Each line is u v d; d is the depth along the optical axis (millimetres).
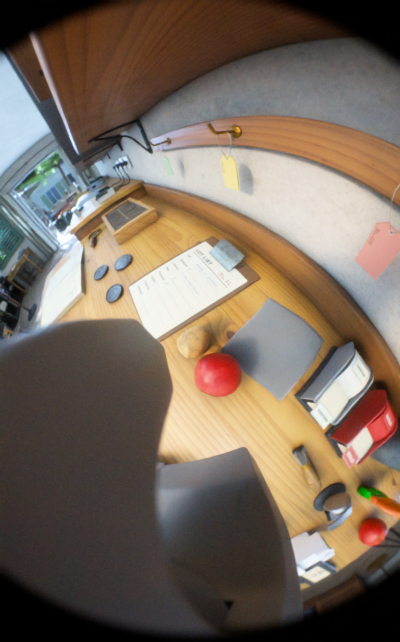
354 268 138
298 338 228
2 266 1853
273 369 219
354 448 83
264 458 159
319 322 228
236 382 190
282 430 174
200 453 186
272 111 62
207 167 246
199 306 289
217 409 214
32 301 2179
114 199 576
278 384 207
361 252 90
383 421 71
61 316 386
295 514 78
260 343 242
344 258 147
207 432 201
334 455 118
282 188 162
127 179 728
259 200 221
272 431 178
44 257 2753
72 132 91
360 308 152
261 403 203
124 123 190
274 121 68
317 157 73
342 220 115
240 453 57
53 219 3641
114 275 393
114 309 341
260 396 208
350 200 86
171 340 279
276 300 265
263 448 168
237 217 283
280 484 125
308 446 146
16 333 1419
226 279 301
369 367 125
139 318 314
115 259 425
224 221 331
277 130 77
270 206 211
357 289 149
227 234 362
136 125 234
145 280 347
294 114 50
